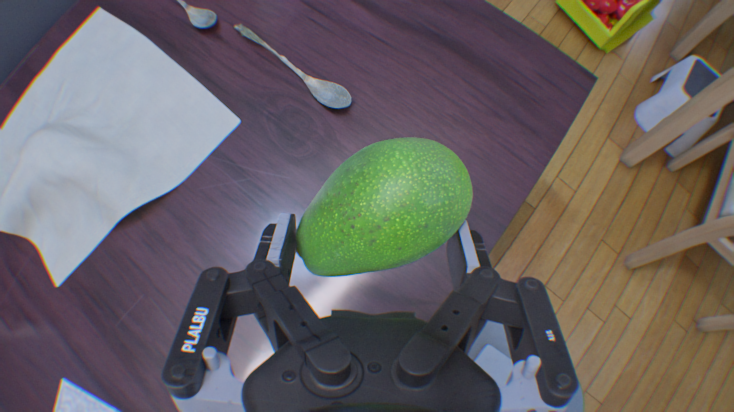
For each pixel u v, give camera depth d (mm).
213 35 544
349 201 179
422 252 187
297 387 127
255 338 447
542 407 127
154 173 483
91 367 437
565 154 1260
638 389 1070
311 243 194
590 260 1177
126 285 462
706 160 1250
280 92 519
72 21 565
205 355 134
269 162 496
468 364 136
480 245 197
